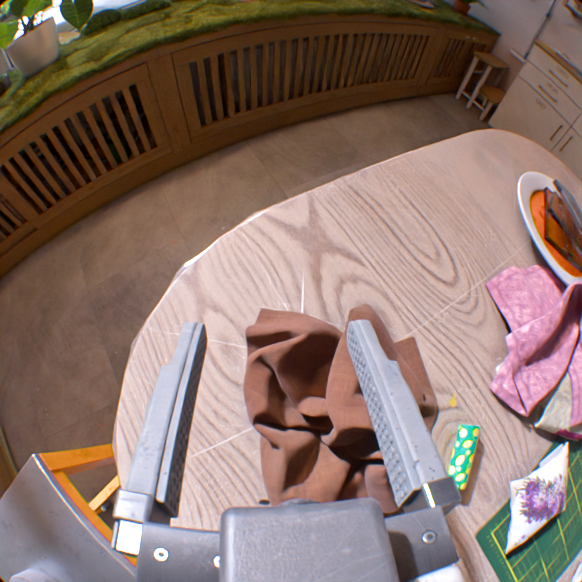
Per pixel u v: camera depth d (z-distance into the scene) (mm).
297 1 866
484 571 194
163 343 280
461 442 242
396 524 59
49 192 939
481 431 263
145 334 281
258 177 1293
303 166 1332
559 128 1062
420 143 1472
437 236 345
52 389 903
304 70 1154
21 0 301
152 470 79
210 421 257
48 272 1073
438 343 297
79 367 949
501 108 1390
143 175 1213
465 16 1214
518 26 1041
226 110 1398
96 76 678
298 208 344
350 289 312
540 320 255
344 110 1522
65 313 1017
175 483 83
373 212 349
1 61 651
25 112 582
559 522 204
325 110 1459
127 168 1120
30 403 866
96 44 715
